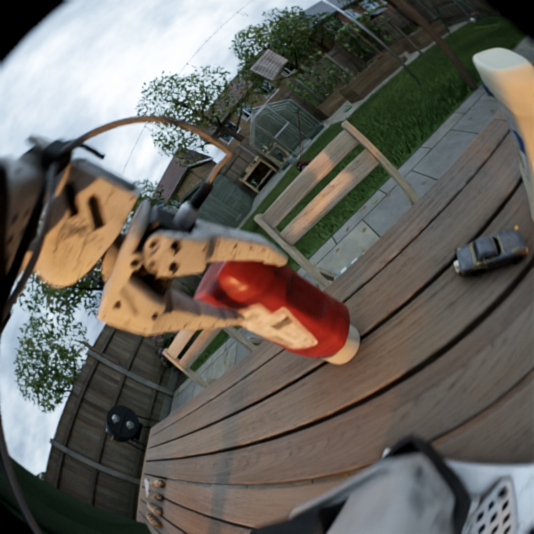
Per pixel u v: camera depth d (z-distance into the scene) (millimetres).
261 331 201
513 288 113
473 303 135
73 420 1925
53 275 69
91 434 2023
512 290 114
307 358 279
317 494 146
